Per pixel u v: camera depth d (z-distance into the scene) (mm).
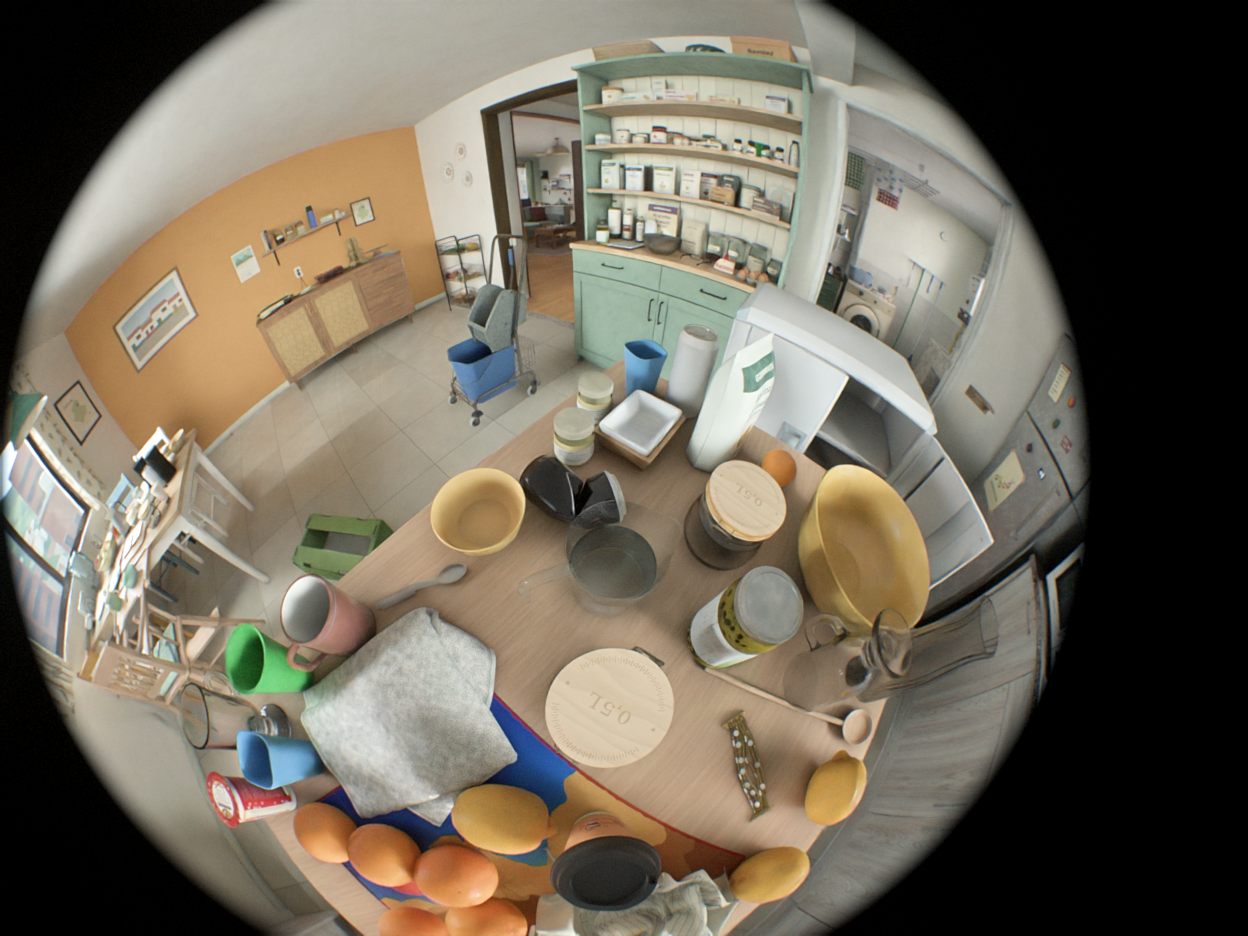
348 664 254
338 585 348
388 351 2712
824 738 164
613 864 86
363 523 1290
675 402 482
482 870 105
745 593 197
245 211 1215
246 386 2201
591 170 1256
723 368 316
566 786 197
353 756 188
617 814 169
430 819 161
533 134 3203
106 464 699
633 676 191
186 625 941
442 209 2552
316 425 2069
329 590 250
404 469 1686
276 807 103
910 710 376
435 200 2506
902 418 613
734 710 224
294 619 245
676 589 326
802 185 636
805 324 661
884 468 629
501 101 1230
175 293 1063
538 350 2401
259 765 123
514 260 2636
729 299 1169
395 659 253
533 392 2007
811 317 709
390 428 1932
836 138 374
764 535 252
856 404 834
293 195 1492
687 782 182
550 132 3119
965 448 607
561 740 164
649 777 194
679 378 448
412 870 93
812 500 284
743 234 1145
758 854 81
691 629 268
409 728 210
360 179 1877
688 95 613
